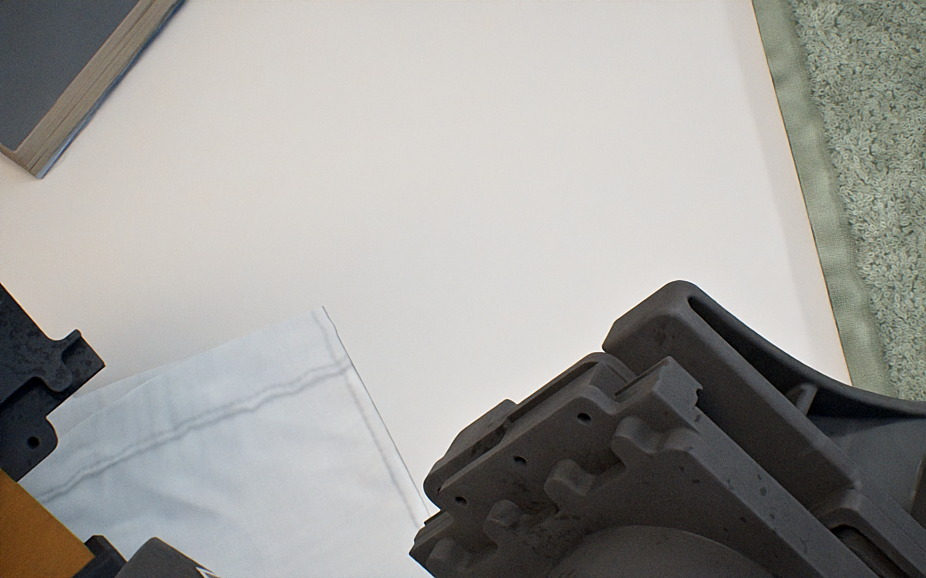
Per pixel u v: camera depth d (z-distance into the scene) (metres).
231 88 0.668
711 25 0.659
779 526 0.377
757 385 0.389
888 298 0.620
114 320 0.647
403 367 0.632
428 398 0.628
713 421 0.398
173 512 0.604
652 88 0.654
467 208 0.647
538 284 0.637
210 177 0.659
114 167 0.664
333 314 0.640
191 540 0.606
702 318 0.394
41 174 0.664
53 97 0.645
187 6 0.680
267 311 0.643
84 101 0.659
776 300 0.627
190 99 0.669
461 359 0.631
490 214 0.646
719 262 0.633
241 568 0.610
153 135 0.666
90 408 0.586
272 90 0.667
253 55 0.671
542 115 0.655
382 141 0.657
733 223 0.637
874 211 0.629
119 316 0.647
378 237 0.647
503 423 0.412
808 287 0.628
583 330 0.630
